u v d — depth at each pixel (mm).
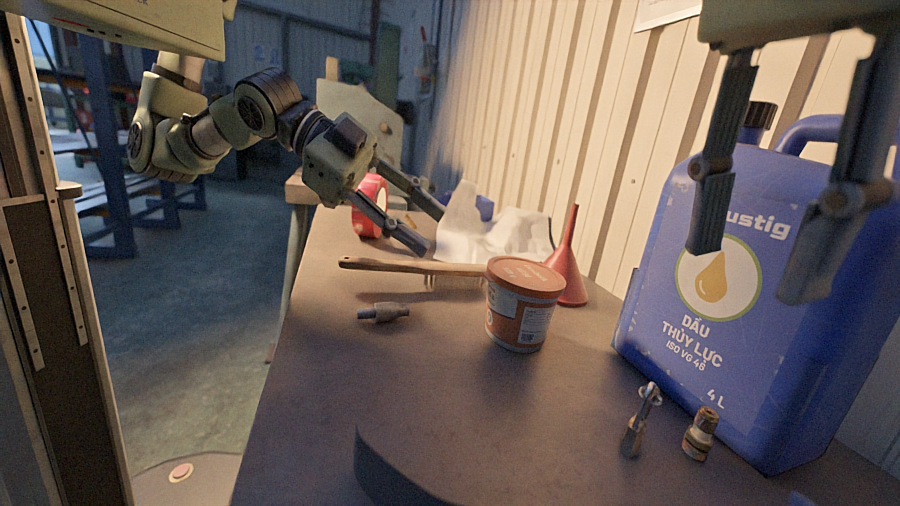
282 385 293
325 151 396
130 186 2664
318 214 814
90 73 1939
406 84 2953
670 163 556
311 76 5398
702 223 249
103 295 1847
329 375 314
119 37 400
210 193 4128
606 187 690
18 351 433
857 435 349
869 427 341
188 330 1694
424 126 2259
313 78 5401
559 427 301
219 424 1236
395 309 412
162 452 1107
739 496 265
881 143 155
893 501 286
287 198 1063
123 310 1756
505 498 232
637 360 401
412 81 2697
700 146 510
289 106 416
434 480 235
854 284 237
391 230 421
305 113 410
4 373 425
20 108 413
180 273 2207
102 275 2031
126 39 433
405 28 3044
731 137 232
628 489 254
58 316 477
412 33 2726
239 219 3405
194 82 549
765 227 283
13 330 425
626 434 281
